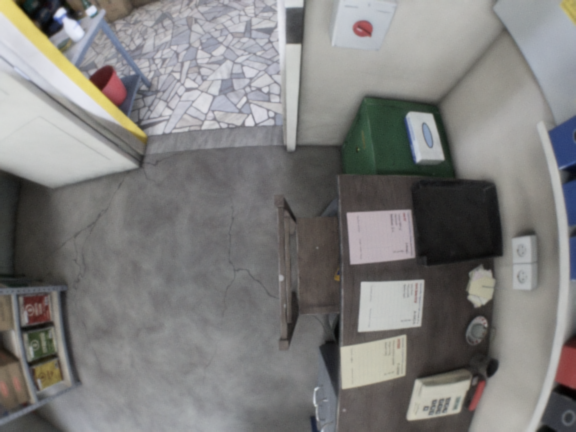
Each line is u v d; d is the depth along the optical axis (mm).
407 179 715
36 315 1047
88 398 1210
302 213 1461
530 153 479
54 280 1386
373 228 691
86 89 863
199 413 1237
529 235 501
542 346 367
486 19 432
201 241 1438
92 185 1514
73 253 1426
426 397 565
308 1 525
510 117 540
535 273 451
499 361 535
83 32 775
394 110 967
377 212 698
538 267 452
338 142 1487
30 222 1472
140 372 1283
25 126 685
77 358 1277
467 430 541
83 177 1456
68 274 1397
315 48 725
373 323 644
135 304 1369
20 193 1526
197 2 1856
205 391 1271
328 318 1355
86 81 848
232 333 1344
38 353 956
